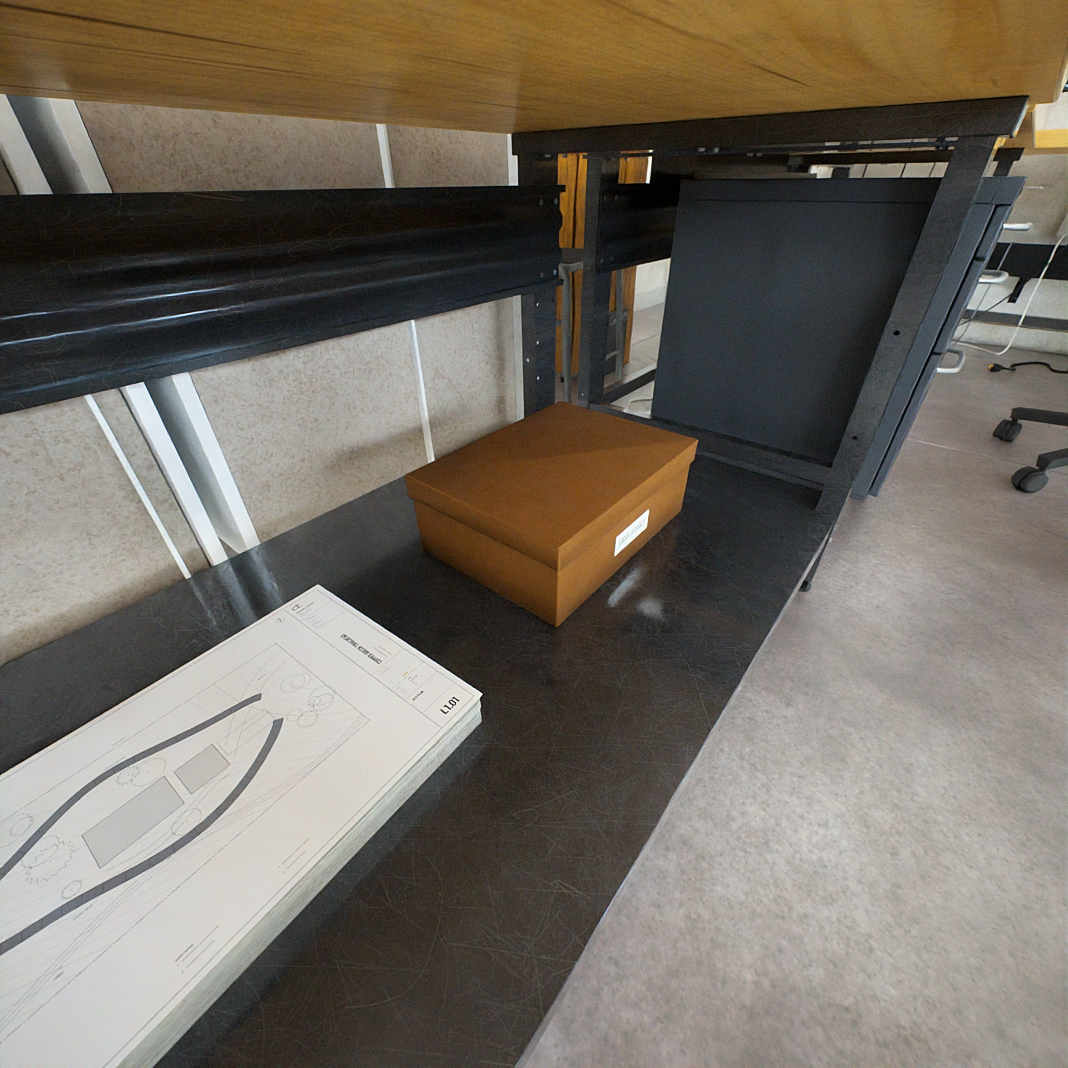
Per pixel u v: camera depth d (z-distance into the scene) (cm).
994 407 170.0
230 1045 32.5
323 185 75.3
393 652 53.5
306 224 62.6
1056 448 144.1
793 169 190.6
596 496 63.1
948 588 95.5
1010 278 219.4
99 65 34.7
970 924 52.6
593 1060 44.6
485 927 37.5
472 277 84.9
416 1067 31.6
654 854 58.2
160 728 46.2
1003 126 52.6
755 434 117.4
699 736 50.2
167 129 59.9
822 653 82.6
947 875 56.3
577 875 40.3
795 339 103.0
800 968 49.7
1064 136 145.5
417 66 35.8
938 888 55.2
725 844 59.0
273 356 78.7
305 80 40.5
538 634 61.6
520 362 125.0
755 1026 46.4
